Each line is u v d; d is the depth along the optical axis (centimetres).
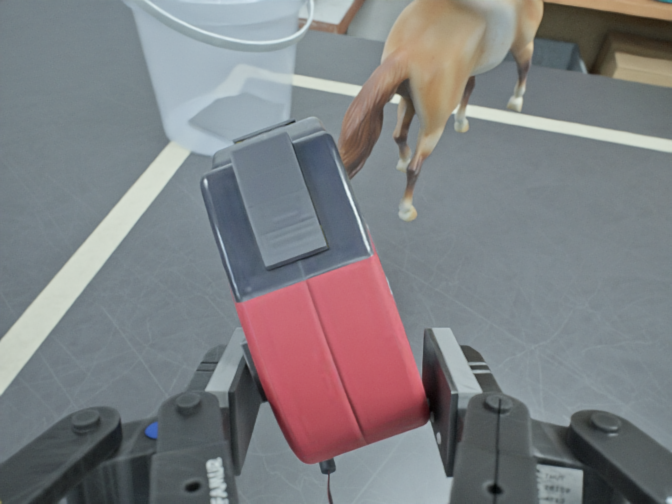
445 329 13.9
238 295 11.7
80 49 80.2
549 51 140.7
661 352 44.5
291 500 33.4
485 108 75.3
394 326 11.5
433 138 29.3
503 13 28.4
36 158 58.6
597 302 48.3
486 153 66.2
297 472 34.8
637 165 66.7
